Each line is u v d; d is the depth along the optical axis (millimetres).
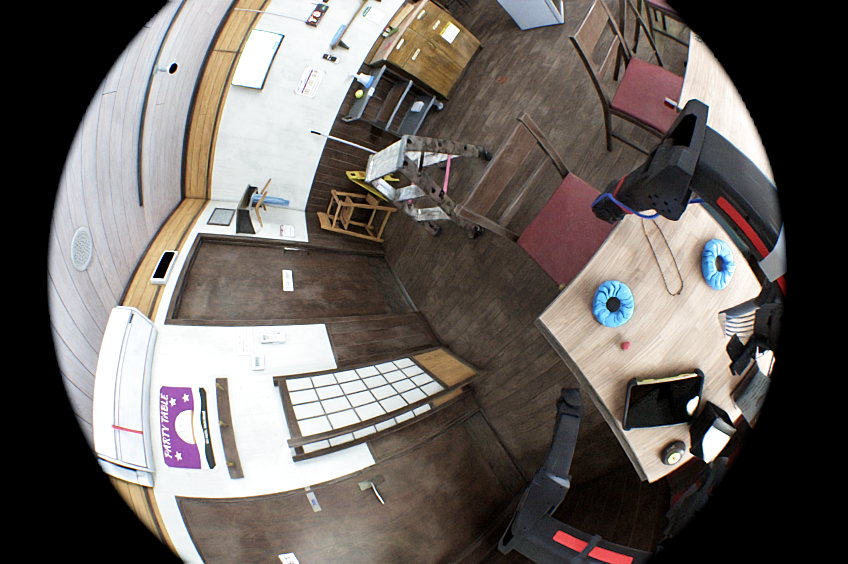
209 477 331
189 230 1169
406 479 800
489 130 1419
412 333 1718
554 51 840
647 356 289
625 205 214
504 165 583
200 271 1089
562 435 265
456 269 1675
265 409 760
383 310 1853
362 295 1867
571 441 244
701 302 184
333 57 1249
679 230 236
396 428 995
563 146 990
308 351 1152
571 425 288
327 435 646
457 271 1666
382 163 1174
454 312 1670
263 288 1355
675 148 60
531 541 86
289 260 1715
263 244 1638
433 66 1397
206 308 960
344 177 2317
